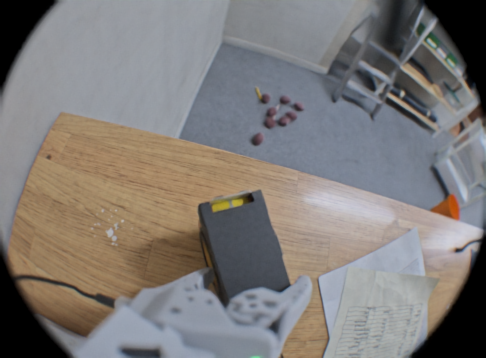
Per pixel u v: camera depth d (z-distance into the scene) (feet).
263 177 0.838
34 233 0.550
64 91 0.812
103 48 1.002
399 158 5.365
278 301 0.275
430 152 6.068
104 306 0.534
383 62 6.024
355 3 3.638
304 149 4.661
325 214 0.828
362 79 6.544
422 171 5.480
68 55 0.723
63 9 0.509
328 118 5.228
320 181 0.883
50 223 0.588
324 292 0.696
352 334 0.631
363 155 5.013
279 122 4.695
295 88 5.414
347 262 0.764
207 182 0.786
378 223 0.864
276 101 5.063
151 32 1.541
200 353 0.199
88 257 0.588
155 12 1.417
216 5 3.377
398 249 0.827
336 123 5.225
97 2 0.708
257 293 0.300
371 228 0.846
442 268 0.843
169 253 0.663
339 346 0.604
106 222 0.653
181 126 4.137
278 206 0.804
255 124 4.656
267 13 4.609
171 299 0.261
